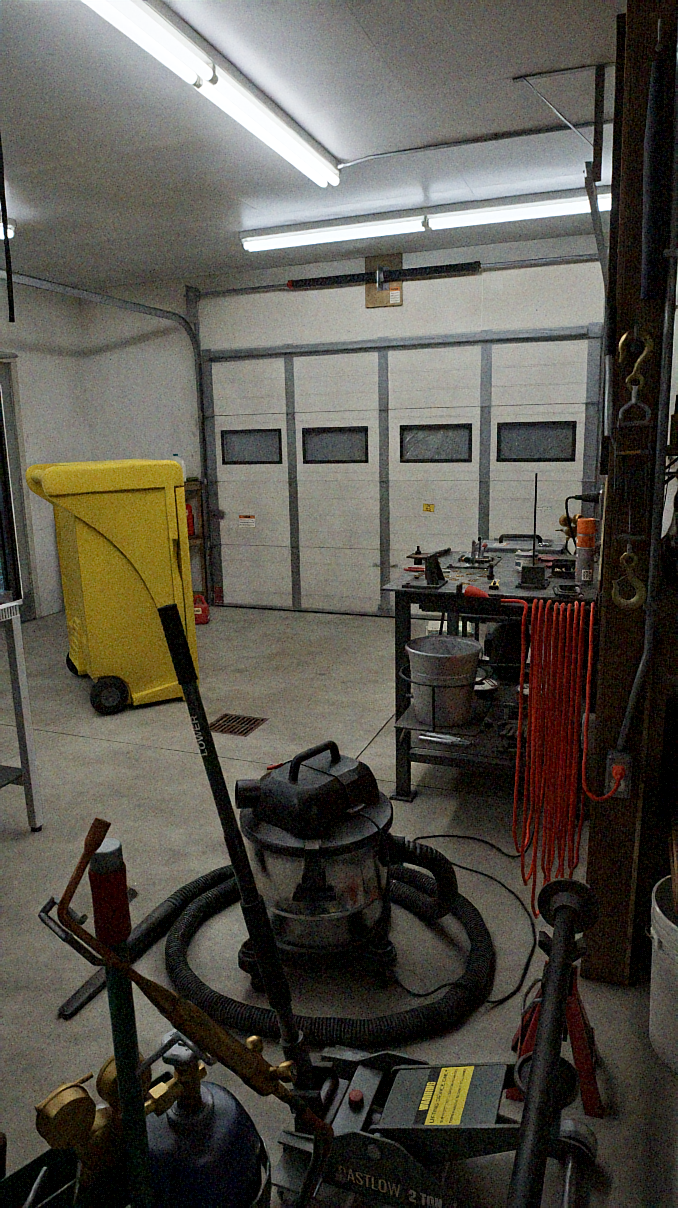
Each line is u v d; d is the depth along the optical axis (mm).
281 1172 1354
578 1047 1565
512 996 1902
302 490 6068
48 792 3093
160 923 2157
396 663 2872
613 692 1785
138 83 2769
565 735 1936
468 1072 1404
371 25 2412
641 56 1504
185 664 1365
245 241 4865
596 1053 1661
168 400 6394
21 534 6051
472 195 4172
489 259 5266
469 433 5504
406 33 2465
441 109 3058
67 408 6460
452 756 2884
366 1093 1471
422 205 4340
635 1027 1787
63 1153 1025
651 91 1482
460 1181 1418
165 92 2850
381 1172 1332
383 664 4776
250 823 1937
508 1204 1011
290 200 4201
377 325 5639
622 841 1849
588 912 1671
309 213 4452
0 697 4289
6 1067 1705
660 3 1473
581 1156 1403
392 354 5590
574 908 1647
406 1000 1898
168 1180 881
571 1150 1408
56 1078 1674
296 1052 1451
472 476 5565
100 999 1920
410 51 2584
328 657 4956
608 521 1712
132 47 2510
